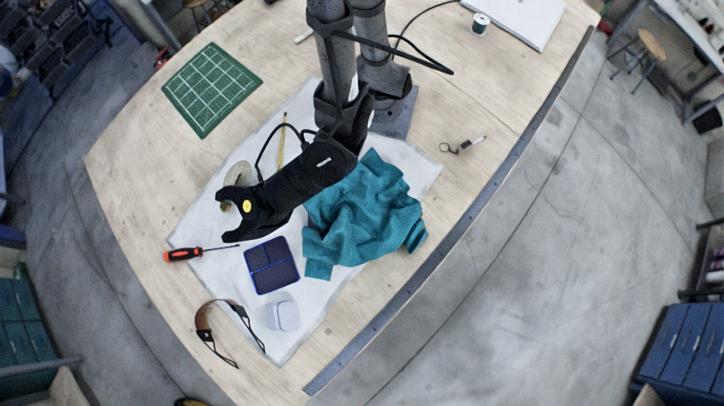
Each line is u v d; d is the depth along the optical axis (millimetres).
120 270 1445
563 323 1321
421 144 639
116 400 1193
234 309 500
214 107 679
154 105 698
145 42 1632
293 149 641
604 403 1142
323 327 541
